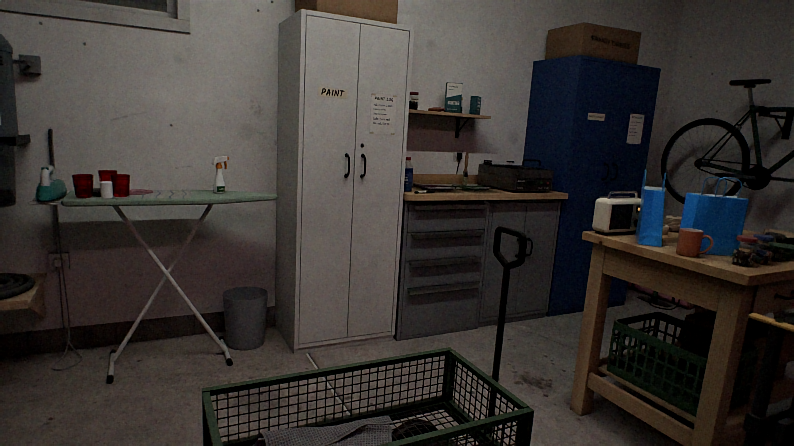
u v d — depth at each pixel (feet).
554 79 11.272
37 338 8.463
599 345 7.422
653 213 6.473
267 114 9.403
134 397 7.367
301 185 8.440
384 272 9.499
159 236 8.990
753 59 12.206
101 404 7.134
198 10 8.541
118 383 7.723
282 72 9.031
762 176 11.016
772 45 11.819
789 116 11.544
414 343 9.847
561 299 11.791
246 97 9.175
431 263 9.761
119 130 8.378
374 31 8.464
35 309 7.695
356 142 8.722
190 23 8.527
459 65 11.012
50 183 7.166
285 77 8.857
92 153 8.271
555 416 7.533
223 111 9.048
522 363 9.245
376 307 9.575
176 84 8.621
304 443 4.942
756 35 12.122
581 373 7.519
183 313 9.449
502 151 12.002
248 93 9.176
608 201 6.921
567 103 10.955
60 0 7.928
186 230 9.175
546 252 11.269
